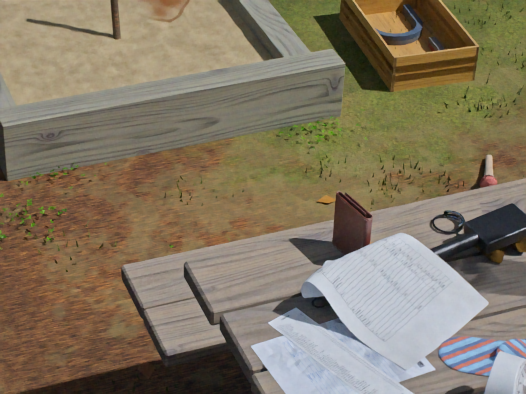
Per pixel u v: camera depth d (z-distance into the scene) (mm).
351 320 2276
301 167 3943
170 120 3955
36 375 3271
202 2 4633
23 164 3873
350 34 4538
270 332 2283
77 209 3784
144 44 4419
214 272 2405
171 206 3796
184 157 3981
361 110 4179
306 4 4697
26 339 3370
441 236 2486
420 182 3887
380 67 4316
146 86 3945
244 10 4504
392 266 2332
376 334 2270
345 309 2278
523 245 2427
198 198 3826
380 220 2523
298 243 2469
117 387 3240
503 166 3950
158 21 4535
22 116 3821
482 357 2231
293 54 4264
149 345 3354
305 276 2397
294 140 4051
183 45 4414
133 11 4579
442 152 4004
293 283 2382
